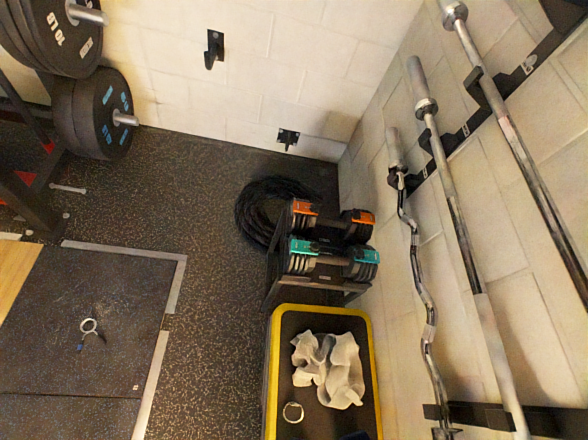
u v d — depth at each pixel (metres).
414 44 1.200
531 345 0.566
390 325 1.070
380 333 1.132
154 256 1.418
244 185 1.764
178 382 1.201
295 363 0.993
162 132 1.813
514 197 0.649
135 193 1.569
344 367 0.980
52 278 1.268
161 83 1.551
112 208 1.497
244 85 1.542
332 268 1.049
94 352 1.175
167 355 1.239
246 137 1.862
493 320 0.571
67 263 1.311
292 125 1.763
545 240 0.569
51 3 0.936
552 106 0.594
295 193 1.745
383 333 1.110
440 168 0.779
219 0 1.207
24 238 1.329
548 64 0.616
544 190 0.504
